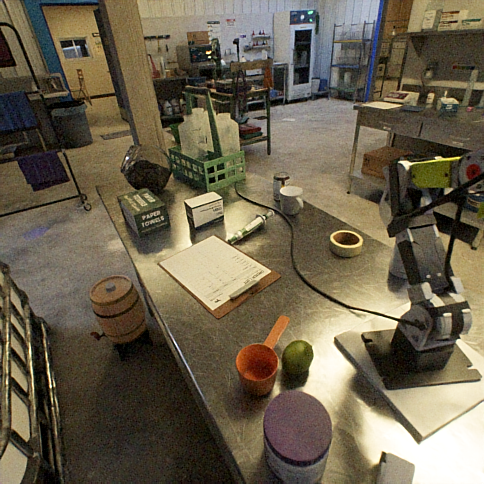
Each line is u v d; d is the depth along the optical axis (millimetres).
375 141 4702
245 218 1143
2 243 2864
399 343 594
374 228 2682
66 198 3318
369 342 633
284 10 7036
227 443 514
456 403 529
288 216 1136
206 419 1170
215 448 1319
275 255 943
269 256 940
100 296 1538
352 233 952
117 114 7879
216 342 687
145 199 1124
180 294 825
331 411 546
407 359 569
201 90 1252
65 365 1713
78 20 9444
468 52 2504
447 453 482
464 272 2142
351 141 4772
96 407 1501
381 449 492
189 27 6178
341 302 754
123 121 7103
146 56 1443
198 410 1460
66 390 1586
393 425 520
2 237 2958
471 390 546
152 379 1610
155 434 1381
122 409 1485
